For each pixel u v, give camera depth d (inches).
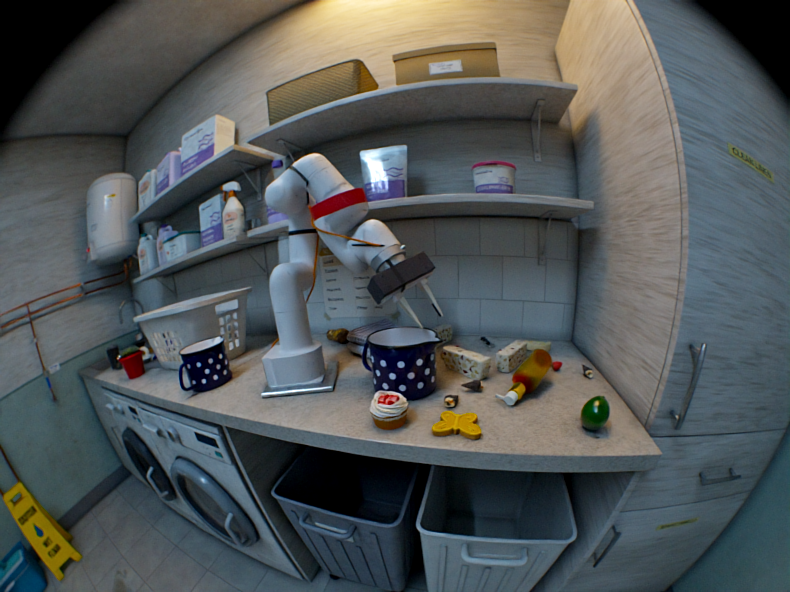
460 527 44.66
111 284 48.24
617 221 18.37
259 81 27.12
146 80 19.78
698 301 10.82
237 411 21.49
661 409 14.22
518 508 43.86
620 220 17.79
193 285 47.78
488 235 32.23
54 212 23.19
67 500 31.79
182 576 32.75
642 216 14.18
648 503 17.30
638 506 17.69
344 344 37.36
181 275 47.71
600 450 14.28
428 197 24.08
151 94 25.40
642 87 7.61
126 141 35.58
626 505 17.96
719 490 14.49
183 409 23.48
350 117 24.66
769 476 10.89
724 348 10.96
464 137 27.46
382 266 21.04
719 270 9.41
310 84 20.84
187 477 28.46
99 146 27.66
